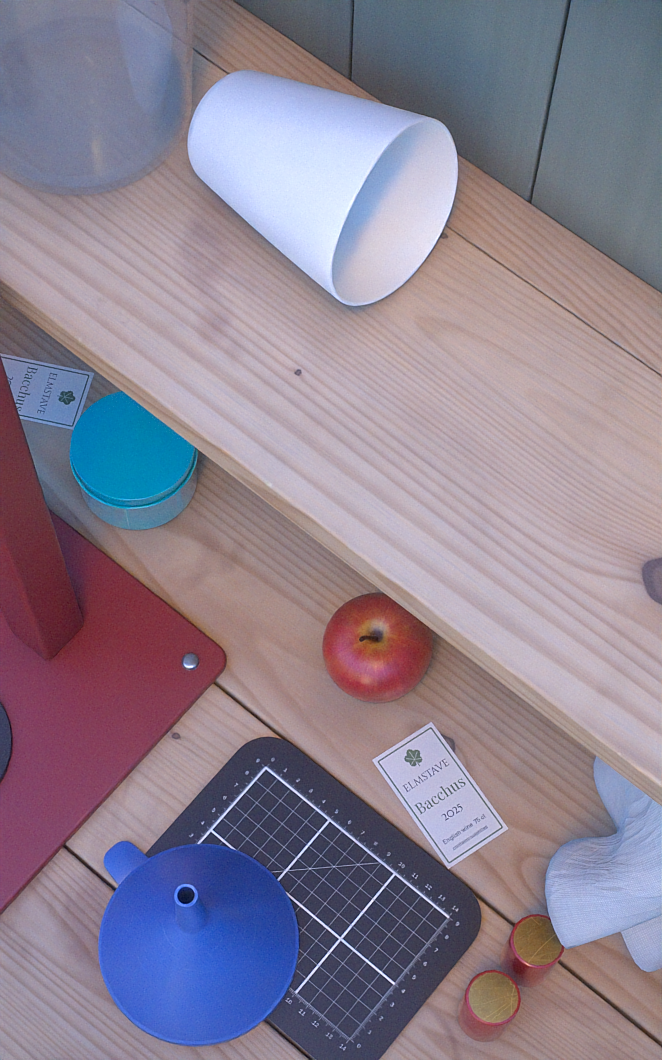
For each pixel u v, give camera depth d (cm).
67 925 103.9
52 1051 101.0
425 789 107.5
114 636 110.3
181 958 97.2
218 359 75.7
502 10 70.4
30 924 103.9
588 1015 102.3
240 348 75.9
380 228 78.0
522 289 77.3
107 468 110.6
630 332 76.6
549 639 70.8
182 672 109.4
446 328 76.5
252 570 113.1
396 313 76.8
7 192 78.9
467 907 104.4
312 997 102.1
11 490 89.7
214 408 74.8
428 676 110.4
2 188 79.0
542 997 102.6
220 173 74.8
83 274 77.3
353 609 105.8
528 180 78.0
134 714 108.3
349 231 78.1
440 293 77.2
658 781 68.6
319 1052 100.9
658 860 86.4
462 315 76.8
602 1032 101.9
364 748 108.5
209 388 75.1
